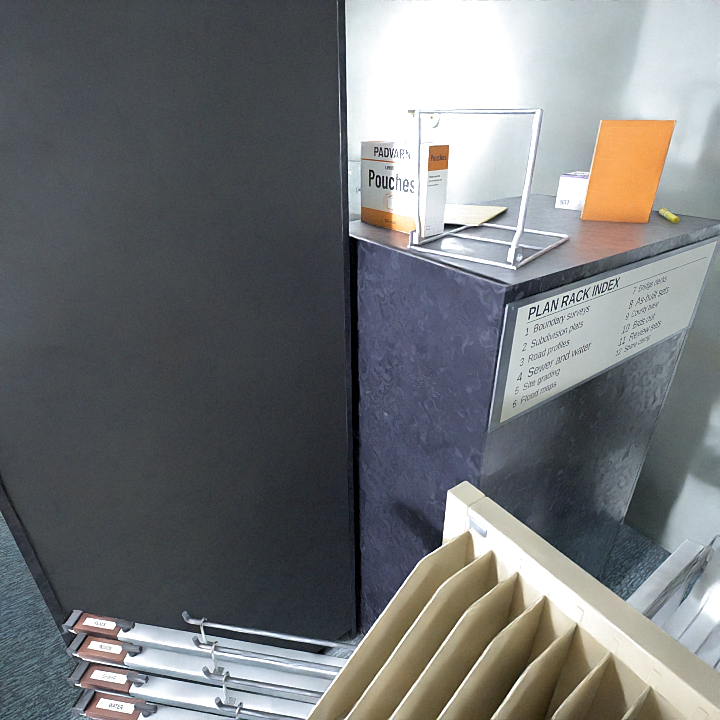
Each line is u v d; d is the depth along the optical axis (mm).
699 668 435
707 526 2000
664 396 1522
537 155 2168
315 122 958
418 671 607
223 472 1156
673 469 2052
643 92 1755
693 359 1866
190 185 865
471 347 916
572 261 941
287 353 1134
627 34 1746
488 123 2333
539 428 1086
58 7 674
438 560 609
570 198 1424
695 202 1717
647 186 1218
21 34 662
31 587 2023
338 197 1054
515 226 1227
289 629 1558
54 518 952
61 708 1612
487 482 1037
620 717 500
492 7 2150
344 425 1343
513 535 572
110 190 795
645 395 1416
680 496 2059
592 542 1669
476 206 1441
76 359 864
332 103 964
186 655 774
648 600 1177
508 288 811
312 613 1600
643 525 2243
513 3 2065
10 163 707
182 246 898
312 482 1355
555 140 2079
